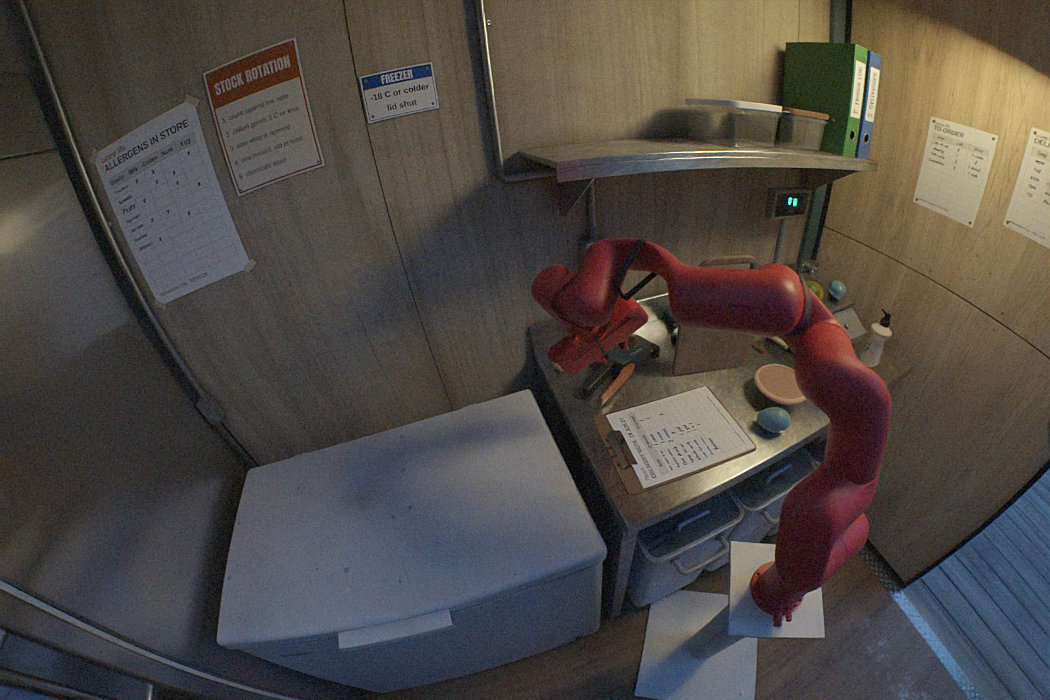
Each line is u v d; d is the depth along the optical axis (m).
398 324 0.895
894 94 0.710
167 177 0.473
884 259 0.977
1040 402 0.529
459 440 0.908
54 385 0.303
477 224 0.826
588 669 1.081
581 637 1.095
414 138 0.664
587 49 0.661
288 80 0.493
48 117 0.250
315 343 0.833
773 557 0.696
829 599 1.125
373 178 0.680
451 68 0.604
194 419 0.719
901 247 0.901
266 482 0.809
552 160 0.577
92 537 0.309
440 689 1.026
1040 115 0.346
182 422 0.668
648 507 0.673
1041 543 0.893
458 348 1.001
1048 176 0.386
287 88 0.501
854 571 1.185
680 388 0.923
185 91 0.402
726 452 0.748
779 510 1.063
